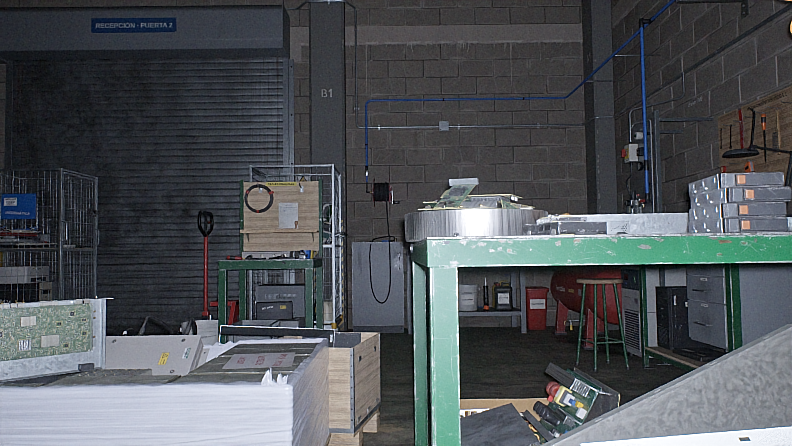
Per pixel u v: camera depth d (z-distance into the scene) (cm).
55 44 647.7
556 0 696.8
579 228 113.5
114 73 683.8
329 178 664.2
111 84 683.3
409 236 153.4
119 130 680.7
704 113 463.7
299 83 691.0
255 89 683.5
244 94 683.2
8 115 678.8
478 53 693.5
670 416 96.8
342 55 672.5
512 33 694.3
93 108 681.7
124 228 674.9
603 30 655.4
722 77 437.8
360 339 293.9
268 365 194.8
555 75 692.7
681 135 500.9
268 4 695.4
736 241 110.2
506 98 684.3
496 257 109.9
